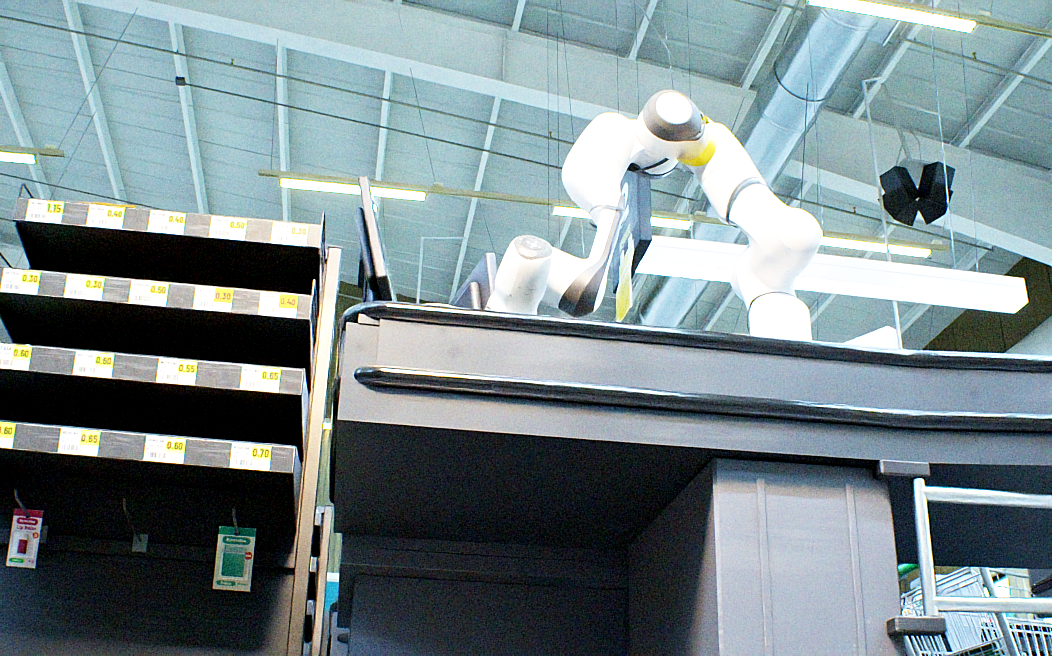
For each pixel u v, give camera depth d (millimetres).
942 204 9038
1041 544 2103
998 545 2107
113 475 2205
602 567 2135
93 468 2133
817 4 6979
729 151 2175
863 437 1676
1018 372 1744
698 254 4743
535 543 2106
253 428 2384
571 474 1739
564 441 1608
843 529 1636
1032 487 1783
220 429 2370
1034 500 1681
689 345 1681
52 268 2453
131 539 2241
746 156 2190
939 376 1732
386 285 2280
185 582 2225
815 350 1709
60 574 2186
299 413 2262
